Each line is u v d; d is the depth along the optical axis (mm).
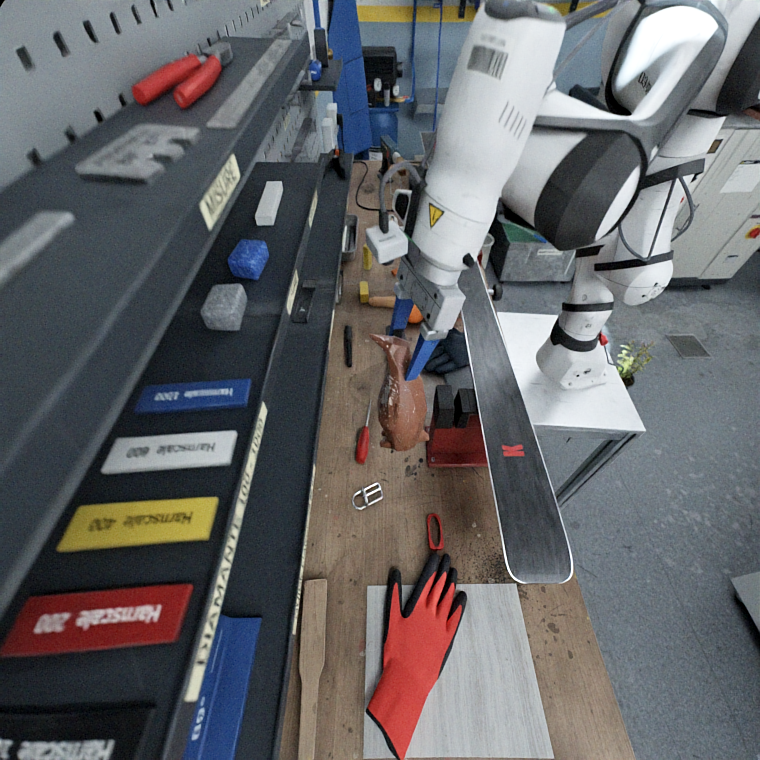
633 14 363
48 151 228
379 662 518
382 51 2054
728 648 1287
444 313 368
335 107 1410
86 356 116
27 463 99
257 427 270
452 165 294
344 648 530
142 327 142
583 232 305
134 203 195
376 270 1115
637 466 1700
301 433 524
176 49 366
